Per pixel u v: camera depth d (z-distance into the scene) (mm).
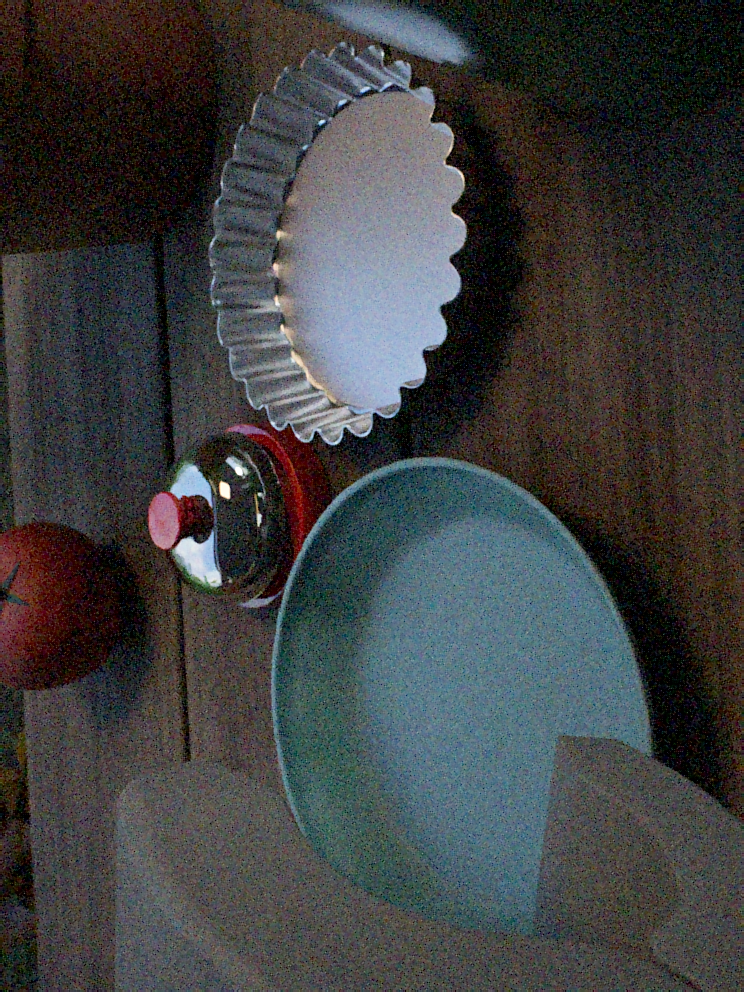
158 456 515
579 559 350
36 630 495
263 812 215
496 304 385
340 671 427
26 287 588
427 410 406
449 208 395
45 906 592
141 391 523
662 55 302
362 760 424
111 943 552
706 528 335
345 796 421
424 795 406
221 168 480
